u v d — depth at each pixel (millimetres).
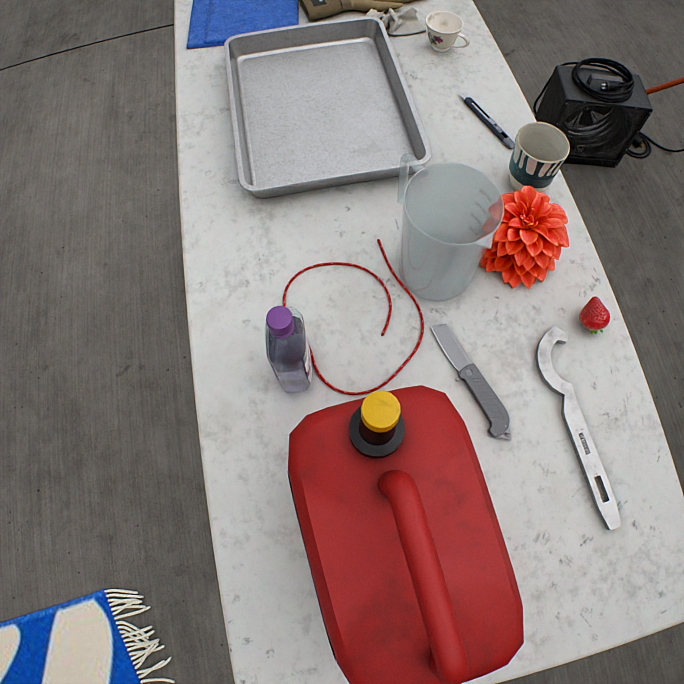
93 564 1293
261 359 704
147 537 1319
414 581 377
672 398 1432
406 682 417
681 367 1465
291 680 565
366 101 860
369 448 472
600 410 673
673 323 1516
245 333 717
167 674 1197
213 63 908
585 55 1938
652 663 1181
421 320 717
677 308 1533
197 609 1256
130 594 1267
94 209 1684
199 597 1267
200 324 723
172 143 1776
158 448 1403
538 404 678
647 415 669
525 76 1883
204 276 749
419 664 422
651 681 1164
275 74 887
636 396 679
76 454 1397
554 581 599
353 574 449
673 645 1194
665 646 1194
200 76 896
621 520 622
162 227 1651
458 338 711
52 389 1464
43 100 1888
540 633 578
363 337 713
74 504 1348
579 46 1958
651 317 1523
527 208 692
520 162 725
